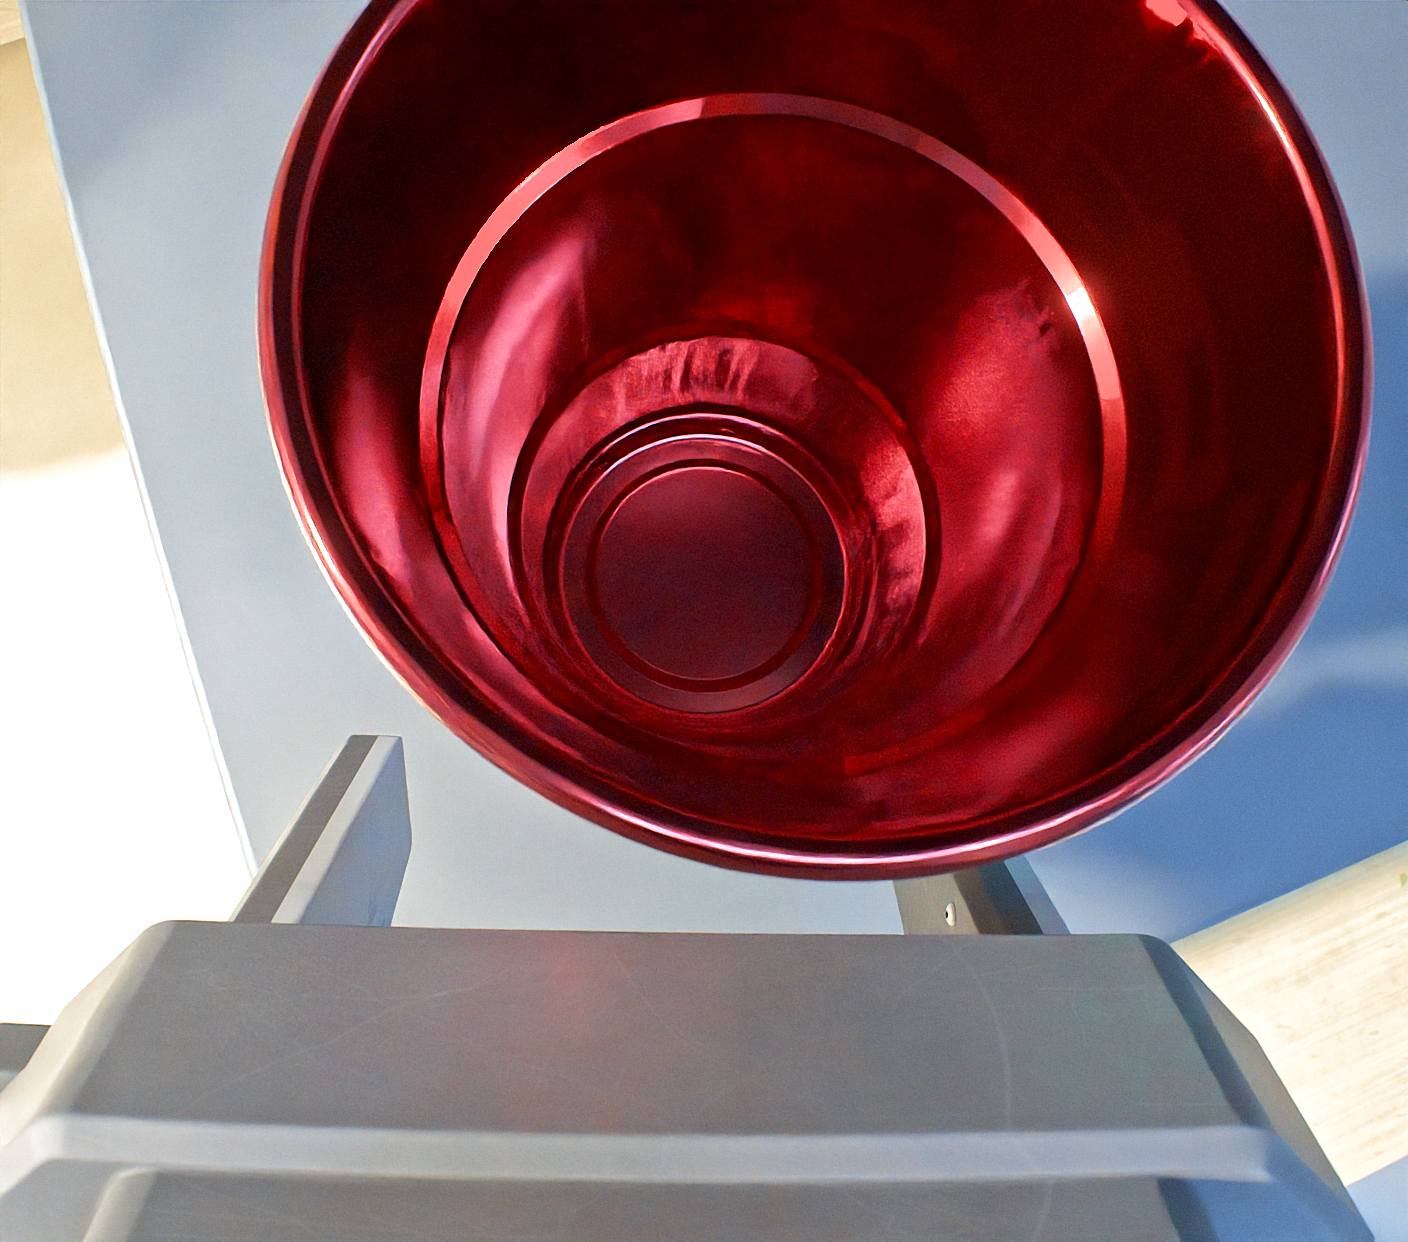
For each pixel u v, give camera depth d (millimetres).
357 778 143
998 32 107
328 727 205
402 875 160
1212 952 344
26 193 345
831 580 215
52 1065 83
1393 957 348
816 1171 76
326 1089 79
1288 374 95
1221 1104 80
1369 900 350
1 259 341
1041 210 122
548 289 141
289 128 219
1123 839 214
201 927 94
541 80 108
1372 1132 340
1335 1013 344
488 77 101
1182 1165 77
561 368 165
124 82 218
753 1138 77
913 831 81
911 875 80
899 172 129
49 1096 77
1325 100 240
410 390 112
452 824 204
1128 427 120
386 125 92
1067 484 130
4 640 326
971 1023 87
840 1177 76
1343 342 89
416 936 94
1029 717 107
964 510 164
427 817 204
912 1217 74
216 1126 75
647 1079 81
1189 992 92
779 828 80
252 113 219
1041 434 138
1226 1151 77
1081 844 213
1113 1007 89
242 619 206
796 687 212
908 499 182
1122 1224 73
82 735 325
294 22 223
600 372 175
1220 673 85
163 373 211
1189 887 214
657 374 188
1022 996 90
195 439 210
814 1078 82
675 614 211
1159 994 90
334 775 144
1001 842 80
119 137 216
